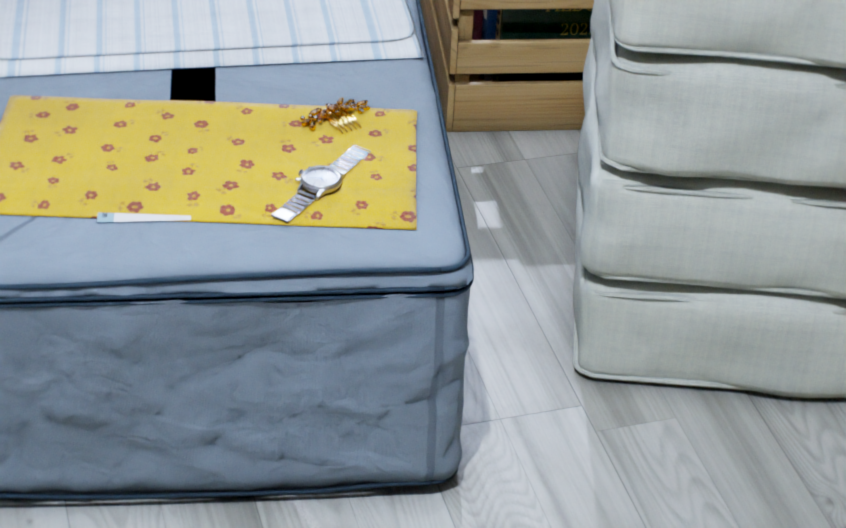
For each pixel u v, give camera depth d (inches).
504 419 74.72
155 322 63.89
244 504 69.93
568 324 80.19
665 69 67.34
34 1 78.47
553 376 77.15
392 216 66.02
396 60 75.67
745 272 72.37
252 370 66.13
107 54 74.91
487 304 81.16
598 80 72.85
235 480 69.13
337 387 66.82
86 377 65.18
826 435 74.60
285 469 69.24
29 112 70.97
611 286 74.00
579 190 80.76
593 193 71.30
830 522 70.29
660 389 76.70
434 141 70.64
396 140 70.28
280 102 72.49
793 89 66.94
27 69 73.78
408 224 65.66
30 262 62.95
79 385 65.35
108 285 62.85
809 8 64.72
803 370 75.02
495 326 79.86
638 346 75.56
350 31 77.25
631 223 71.32
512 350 78.51
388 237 65.05
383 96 73.19
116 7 78.23
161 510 69.45
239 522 69.10
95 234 64.47
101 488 68.97
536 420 74.74
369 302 64.33
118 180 67.27
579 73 93.24
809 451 73.74
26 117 70.65
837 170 68.79
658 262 72.56
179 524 68.86
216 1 79.01
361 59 75.46
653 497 71.16
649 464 72.76
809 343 74.18
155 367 65.37
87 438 67.17
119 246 63.93
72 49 75.10
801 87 66.89
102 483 68.76
